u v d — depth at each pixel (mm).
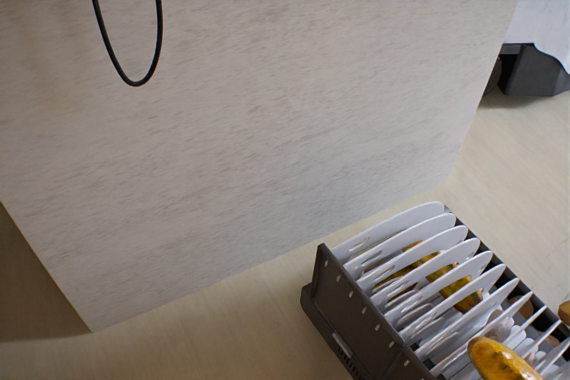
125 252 707
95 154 549
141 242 710
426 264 640
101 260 691
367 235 685
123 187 611
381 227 696
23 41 408
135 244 706
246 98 611
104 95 499
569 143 1245
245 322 857
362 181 913
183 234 749
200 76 549
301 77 633
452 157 1045
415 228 695
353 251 697
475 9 710
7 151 480
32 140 488
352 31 617
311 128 721
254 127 657
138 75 504
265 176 749
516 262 960
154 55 462
